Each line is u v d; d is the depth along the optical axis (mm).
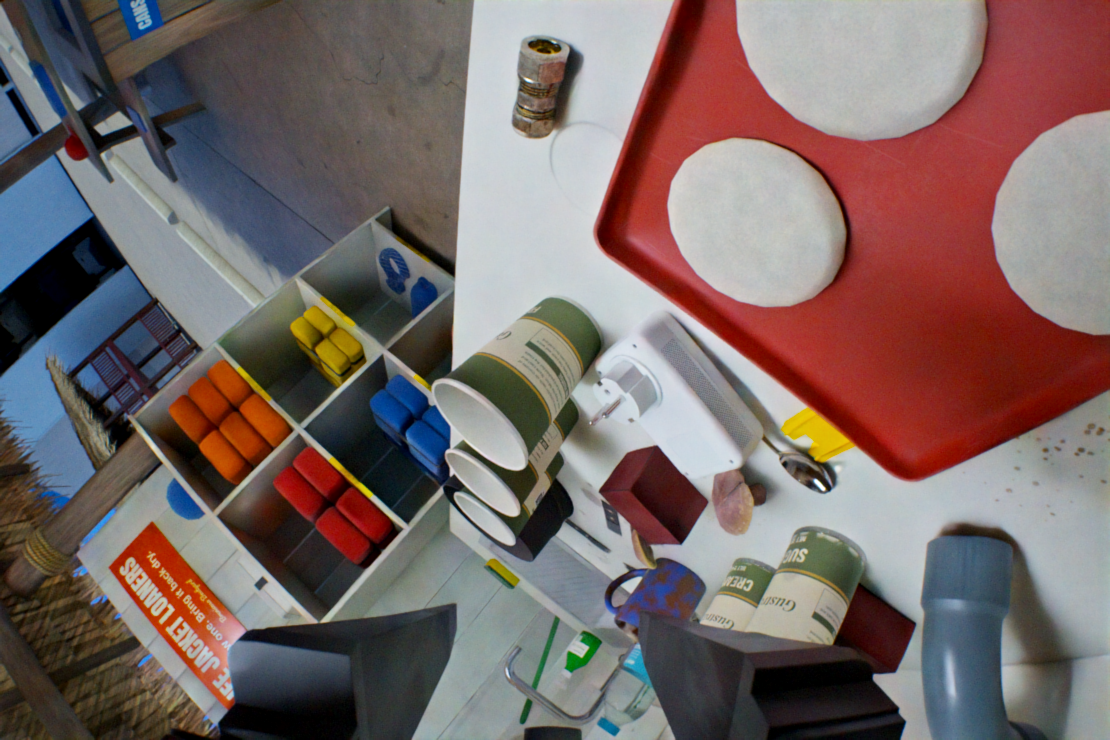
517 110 255
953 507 269
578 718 941
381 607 2004
